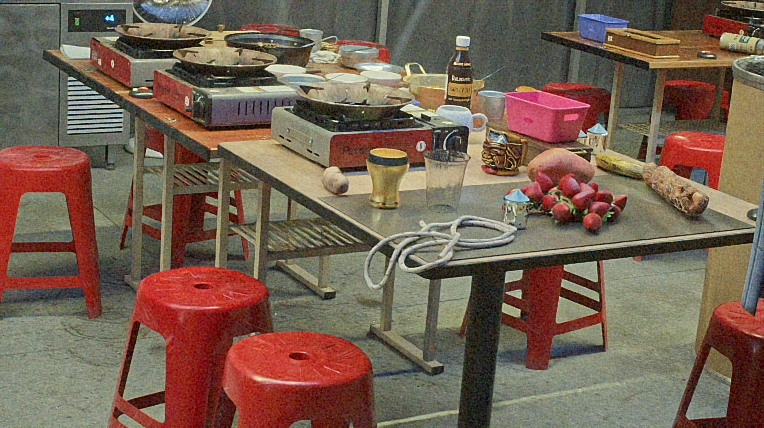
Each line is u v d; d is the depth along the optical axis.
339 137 3.016
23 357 3.863
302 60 4.219
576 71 7.633
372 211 2.761
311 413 2.687
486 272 2.519
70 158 4.182
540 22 7.512
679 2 7.757
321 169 3.064
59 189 4.077
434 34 7.200
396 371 3.969
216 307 3.044
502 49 7.437
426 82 3.998
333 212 2.748
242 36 4.363
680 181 2.959
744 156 3.938
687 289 4.889
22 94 5.498
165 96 3.627
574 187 2.800
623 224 2.808
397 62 7.135
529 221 2.777
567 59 7.677
